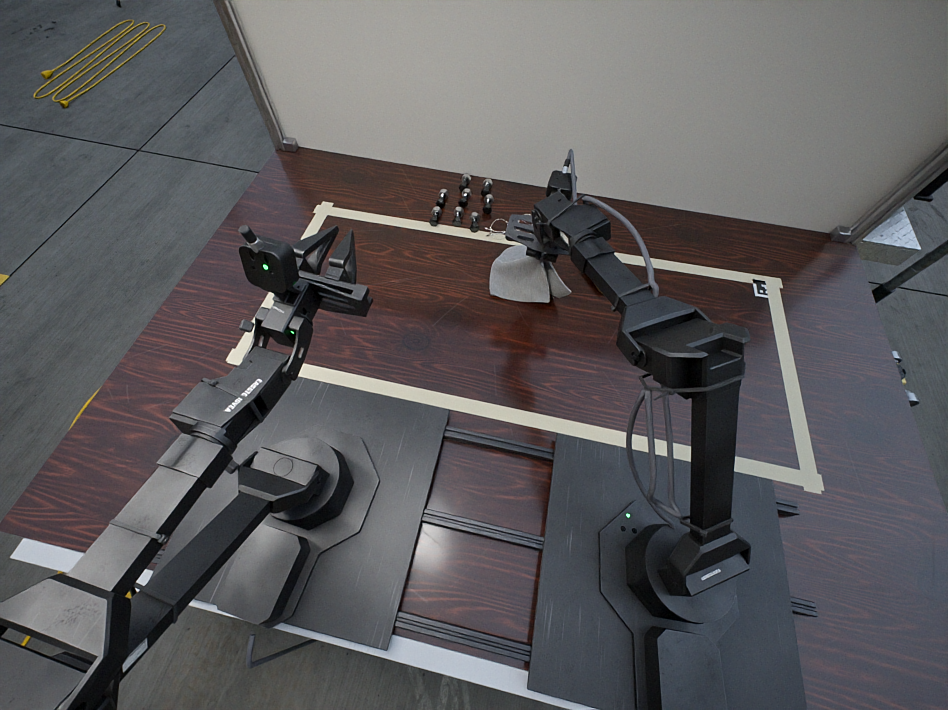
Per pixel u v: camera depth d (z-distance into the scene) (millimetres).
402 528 658
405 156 1121
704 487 452
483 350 854
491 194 1090
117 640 300
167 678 1278
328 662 1305
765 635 599
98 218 2232
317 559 632
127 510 350
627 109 898
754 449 763
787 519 703
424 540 674
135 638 359
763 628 603
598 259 544
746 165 946
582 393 811
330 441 716
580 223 576
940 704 587
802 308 926
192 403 411
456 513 696
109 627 296
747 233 1039
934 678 601
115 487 704
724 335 416
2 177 2371
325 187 1089
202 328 865
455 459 741
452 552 666
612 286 511
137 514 349
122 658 302
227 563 628
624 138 952
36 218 2220
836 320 912
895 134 832
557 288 874
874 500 722
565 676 570
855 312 924
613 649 586
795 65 771
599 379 827
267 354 462
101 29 3222
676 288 947
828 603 644
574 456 721
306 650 1319
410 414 753
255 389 428
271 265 406
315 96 1029
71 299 1967
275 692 1266
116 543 334
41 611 297
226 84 2895
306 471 560
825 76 776
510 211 1060
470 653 601
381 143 1103
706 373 396
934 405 1795
